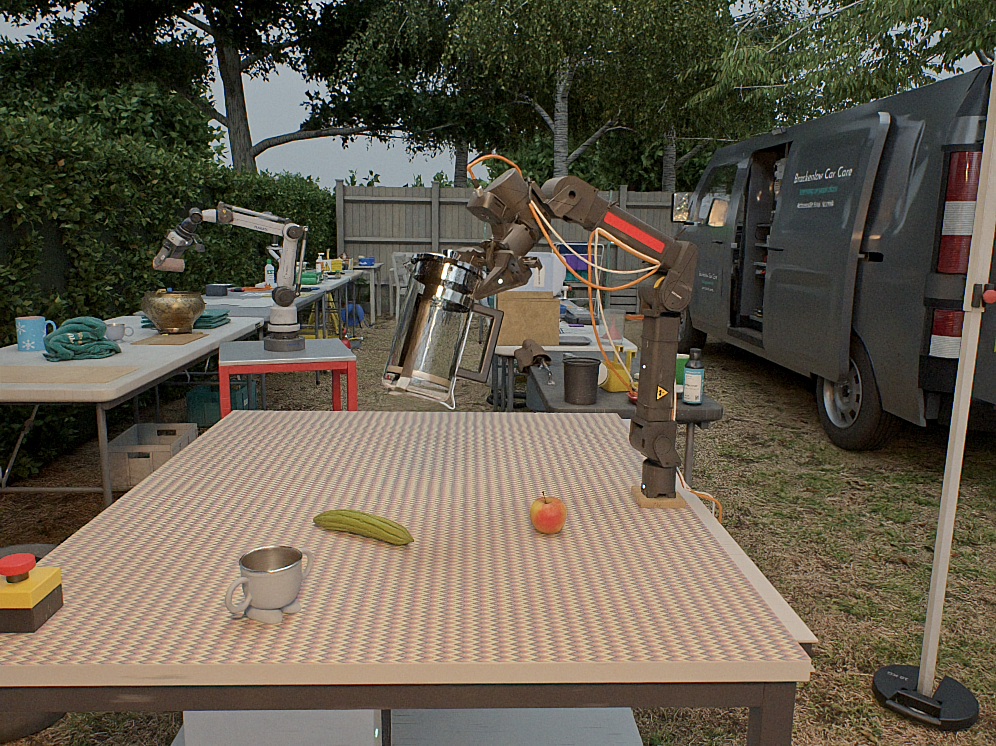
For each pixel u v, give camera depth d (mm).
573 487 1458
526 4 9728
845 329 4154
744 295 6195
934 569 1960
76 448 4162
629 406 2132
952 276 3417
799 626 964
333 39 14043
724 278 6193
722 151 6659
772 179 6039
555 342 3195
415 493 1411
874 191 4059
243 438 1751
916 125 3755
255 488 1422
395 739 1504
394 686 880
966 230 3343
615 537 1225
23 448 3568
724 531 1265
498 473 1534
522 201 1184
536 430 1865
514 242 1169
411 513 1312
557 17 10007
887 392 3867
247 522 1260
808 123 5024
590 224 1234
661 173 37139
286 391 5667
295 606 970
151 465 3486
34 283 3467
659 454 1330
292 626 937
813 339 4507
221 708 877
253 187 7014
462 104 13278
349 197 11308
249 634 917
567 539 1214
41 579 932
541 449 1705
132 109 32352
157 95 32522
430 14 12644
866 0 8460
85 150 4005
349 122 14301
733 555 1172
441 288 1054
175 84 13594
